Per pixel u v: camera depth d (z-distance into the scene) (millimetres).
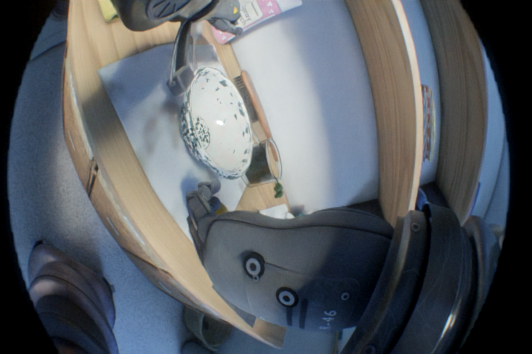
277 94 467
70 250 337
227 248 59
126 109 140
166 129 199
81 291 179
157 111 185
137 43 145
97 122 105
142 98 162
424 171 390
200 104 258
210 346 770
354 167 499
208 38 312
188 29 114
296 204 649
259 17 296
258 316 58
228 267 59
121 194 130
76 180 449
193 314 853
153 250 159
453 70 127
